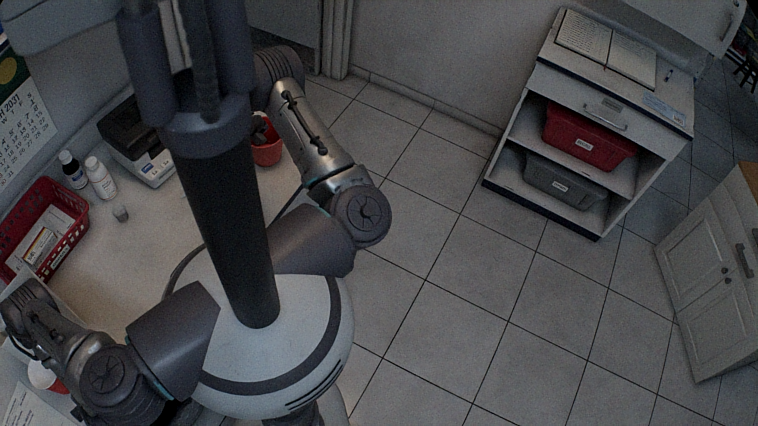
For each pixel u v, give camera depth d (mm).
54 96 1019
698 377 1935
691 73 1744
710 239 1900
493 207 2371
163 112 237
